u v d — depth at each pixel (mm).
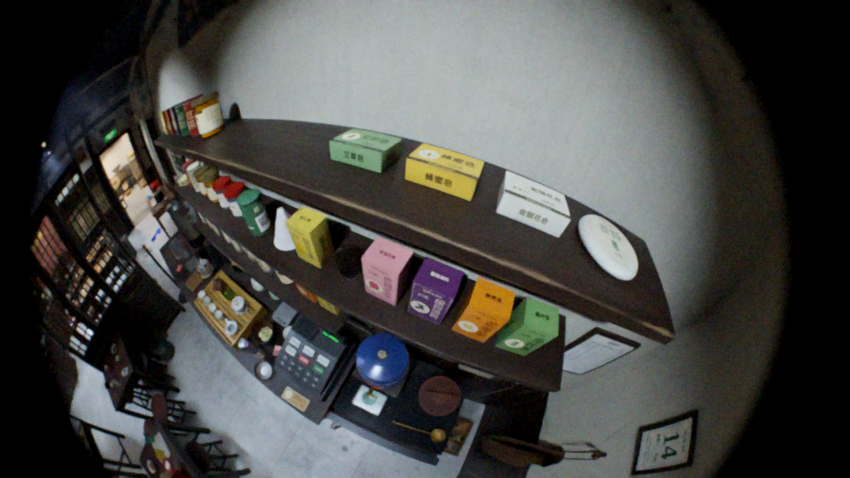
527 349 394
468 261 212
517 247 209
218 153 310
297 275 499
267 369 920
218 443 915
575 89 198
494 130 299
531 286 198
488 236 215
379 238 437
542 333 337
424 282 380
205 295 1025
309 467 1093
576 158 264
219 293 1088
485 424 1401
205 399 1199
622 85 153
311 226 441
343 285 498
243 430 1149
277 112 426
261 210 526
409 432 843
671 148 153
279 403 1432
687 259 218
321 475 1065
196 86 438
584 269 199
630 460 209
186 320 1665
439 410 817
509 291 382
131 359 669
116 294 742
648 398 310
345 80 324
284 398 844
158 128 891
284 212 509
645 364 403
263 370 910
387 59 275
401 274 407
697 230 177
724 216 112
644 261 226
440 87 284
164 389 998
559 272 193
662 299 177
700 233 173
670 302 291
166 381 1102
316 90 355
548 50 179
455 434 1415
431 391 857
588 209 290
